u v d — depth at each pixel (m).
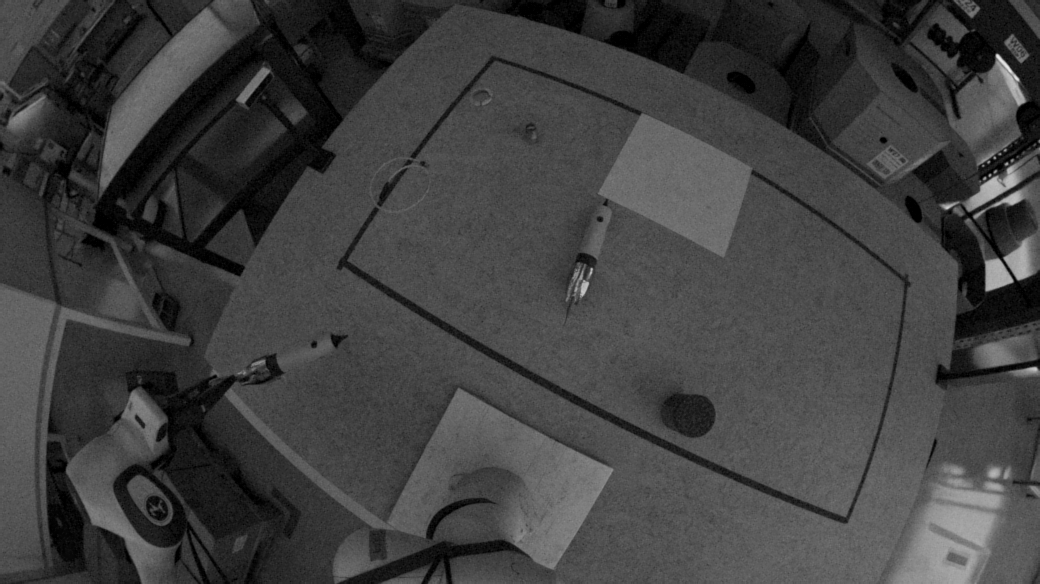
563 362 0.702
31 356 0.453
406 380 0.697
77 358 1.401
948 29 1.477
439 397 0.688
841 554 0.558
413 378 0.698
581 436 0.666
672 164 0.805
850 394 0.660
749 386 0.678
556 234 0.766
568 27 1.706
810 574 0.554
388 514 0.627
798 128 0.982
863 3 1.765
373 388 0.693
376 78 1.804
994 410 1.193
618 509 0.627
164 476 0.852
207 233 0.860
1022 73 0.247
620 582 0.585
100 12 1.904
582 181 0.796
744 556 0.584
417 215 0.785
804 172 0.802
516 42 0.918
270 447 1.314
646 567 0.592
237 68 0.643
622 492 0.636
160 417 0.287
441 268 0.753
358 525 1.237
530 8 1.274
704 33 1.706
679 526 0.612
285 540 1.199
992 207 1.504
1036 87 0.230
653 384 0.687
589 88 0.866
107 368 1.389
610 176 0.798
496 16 0.955
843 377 0.671
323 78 1.838
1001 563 0.800
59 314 0.600
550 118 0.842
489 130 0.837
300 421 0.674
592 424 0.671
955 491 1.102
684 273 0.740
